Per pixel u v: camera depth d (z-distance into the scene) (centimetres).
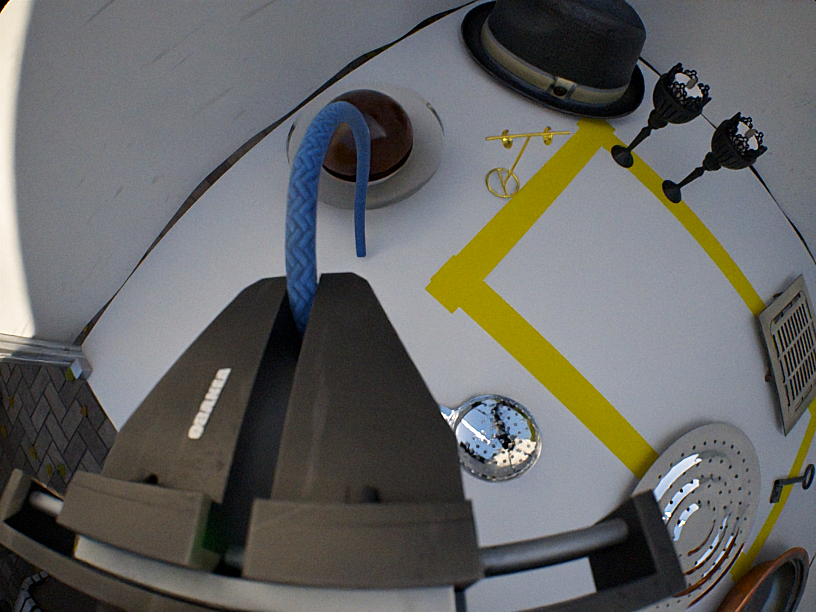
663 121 27.2
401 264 32.5
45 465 98.8
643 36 27.2
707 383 31.3
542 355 31.3
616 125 36.8
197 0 17.2
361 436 6.3
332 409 6.7
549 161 35.1
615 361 31.4
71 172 18.4
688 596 26.2
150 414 6.4
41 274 20.6
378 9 31.8
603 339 31.8
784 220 36.3
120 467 5.3
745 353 32.0
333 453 6.0
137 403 29.1
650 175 35.6
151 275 31.5
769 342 30.5
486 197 34.0
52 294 23.2
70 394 106.4
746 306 33.2
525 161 35.0
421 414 6.6
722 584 26.3
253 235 32.6
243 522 5.7
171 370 7.5
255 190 33.5
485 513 28.6
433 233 33.1
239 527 5.5
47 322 24.6
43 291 21.9
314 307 9.2
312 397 6.9
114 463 5.4
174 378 7.3
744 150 22.3
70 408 105.5
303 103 132.4
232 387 7.1
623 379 31.1
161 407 6.6
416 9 35.8
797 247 35.6
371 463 5.8
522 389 30.7
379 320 8.8
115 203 24.5
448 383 30.7
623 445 29.9
